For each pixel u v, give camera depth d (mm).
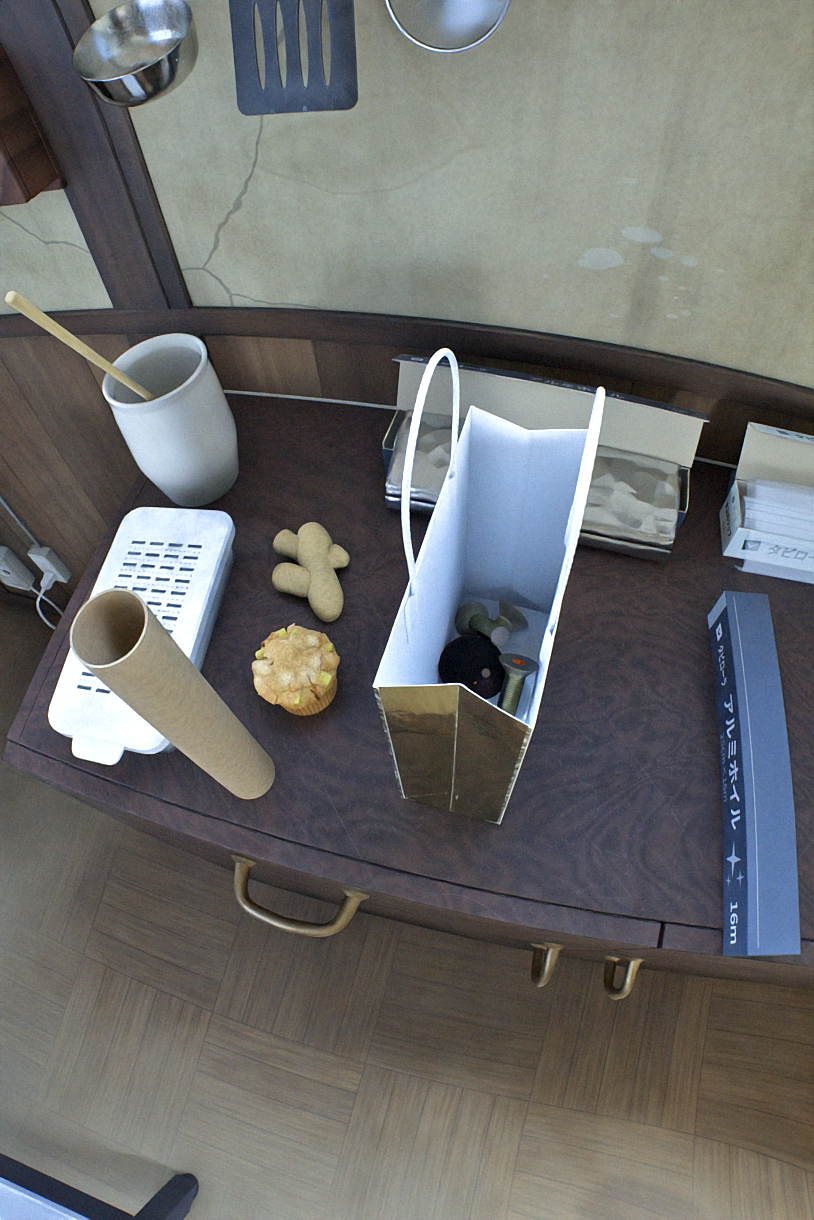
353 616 544
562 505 409
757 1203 854
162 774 485
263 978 1120
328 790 471
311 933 477
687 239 419
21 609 1604
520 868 431
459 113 384
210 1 346
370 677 515
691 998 1029
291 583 541
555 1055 1007
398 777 412
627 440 547
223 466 586
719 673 477
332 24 291
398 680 339
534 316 527
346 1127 964
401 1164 925
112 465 904
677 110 340
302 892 979
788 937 347
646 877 418
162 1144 955
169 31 330
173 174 471
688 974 969
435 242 488
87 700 466
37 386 776
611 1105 947
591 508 536
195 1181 917
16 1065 1030
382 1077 1011
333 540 586
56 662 543
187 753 373
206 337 643
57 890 1220
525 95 360
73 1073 1022
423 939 1144
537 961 656
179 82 318
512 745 297
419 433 574
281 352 640
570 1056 1002
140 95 310
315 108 327
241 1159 940
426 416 583
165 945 1158
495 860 436
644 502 527
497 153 405
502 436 368
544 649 310
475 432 379
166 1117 980
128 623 309
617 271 464
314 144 429
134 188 484
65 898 1211
